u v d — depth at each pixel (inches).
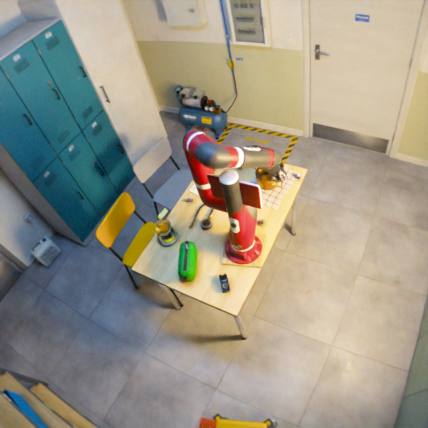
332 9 89.76
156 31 127.41
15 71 76.43
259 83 126.19
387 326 84.99
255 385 82.69
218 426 63.79
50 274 116.32
